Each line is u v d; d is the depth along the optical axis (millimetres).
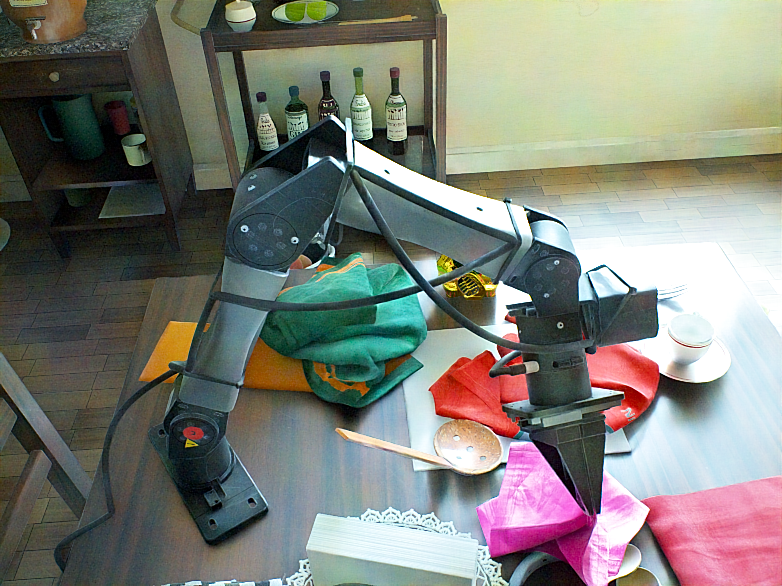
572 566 699
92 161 2410
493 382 934
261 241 601
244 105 2533
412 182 617
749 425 876
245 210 581
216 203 2732
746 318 1020
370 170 590
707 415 890
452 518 795
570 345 663
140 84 2146
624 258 1137
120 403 946
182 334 1040
